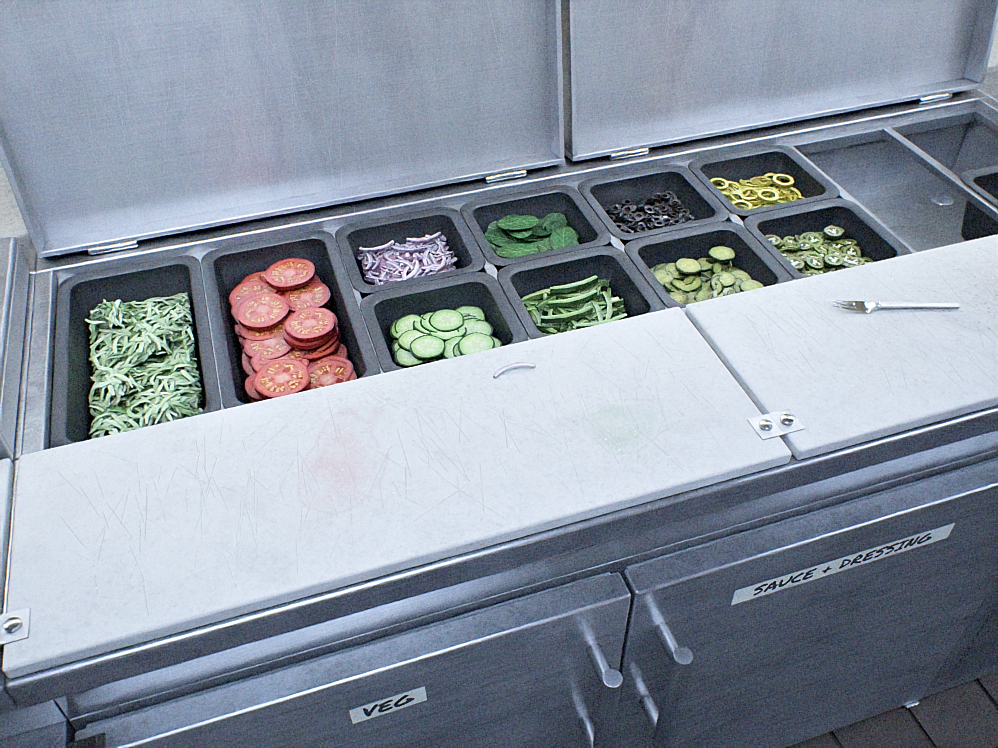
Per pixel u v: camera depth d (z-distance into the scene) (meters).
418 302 1.133
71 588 0.773
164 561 0.792
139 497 0.846
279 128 1.188
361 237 1.237
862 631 1.227
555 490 0.846
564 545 0.845
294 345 1.083
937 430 0.925
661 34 1.286
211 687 0.904
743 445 0.885
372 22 1.157
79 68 1.080
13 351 0.986
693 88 1.345
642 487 0.848
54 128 1.105
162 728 0.860
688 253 1.222
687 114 1.364
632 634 1.021
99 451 0.889
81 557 0.796
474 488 0.849
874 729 1.612
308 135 1.205
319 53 1.156
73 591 0.770
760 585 1.041
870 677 1.352
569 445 0.888
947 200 1.497
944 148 1.508
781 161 1.377
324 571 0.783
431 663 0.923
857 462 0.916
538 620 0.942
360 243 1.241
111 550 0.802
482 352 0.991
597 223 1.227
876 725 1.617
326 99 1.188
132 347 1.111
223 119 1.161
